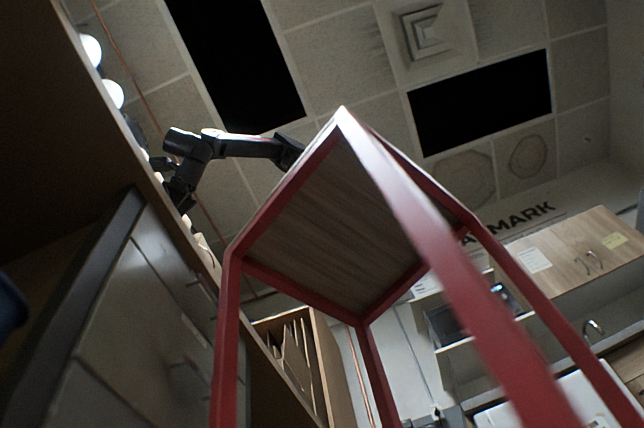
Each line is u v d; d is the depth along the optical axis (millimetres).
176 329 639
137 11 2093
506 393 199
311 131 2623
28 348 355
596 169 2923
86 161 671
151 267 644
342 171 752
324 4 2196
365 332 903
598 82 2583
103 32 2128
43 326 382
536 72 2512
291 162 1076
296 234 816
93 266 495
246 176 2747
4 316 351
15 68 564
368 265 878
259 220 759
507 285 2123
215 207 2845
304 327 1952
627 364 1164
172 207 762
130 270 570
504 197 3057
